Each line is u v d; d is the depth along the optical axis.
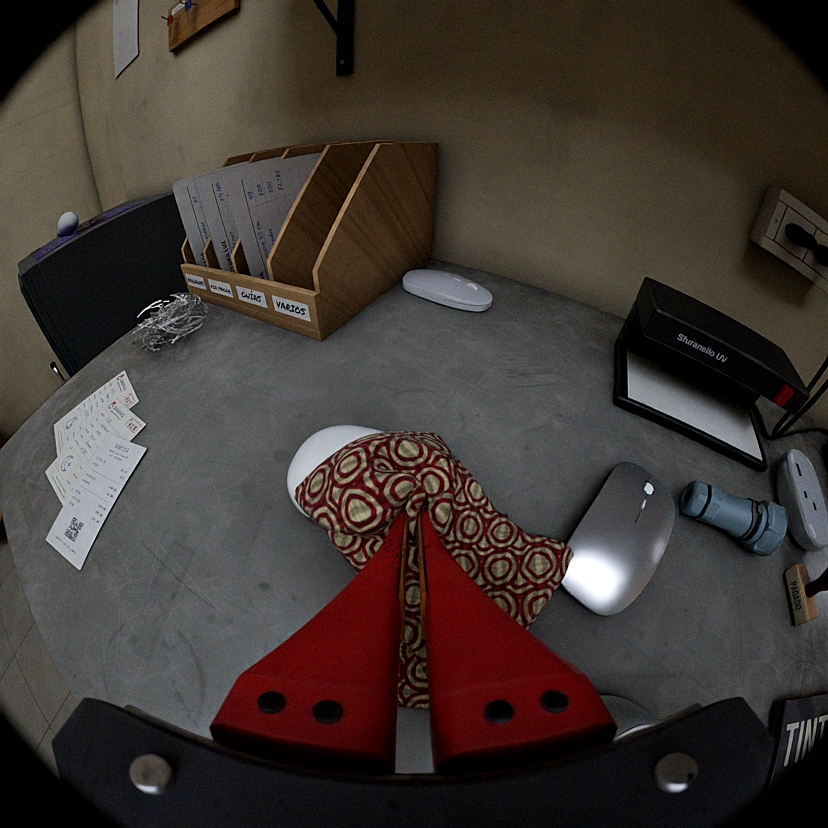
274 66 0.310
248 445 0.215
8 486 0.148
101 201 0.802
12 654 0.321
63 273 0.389
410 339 0.308
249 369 0.270
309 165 0.313
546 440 0.231
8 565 0.535
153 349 0.270
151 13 0.209
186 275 0.341
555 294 0.402
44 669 0.365
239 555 0.161
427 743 0.102
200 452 0.207
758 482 0.202
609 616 0.144
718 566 0.155
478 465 0.215
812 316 0.212
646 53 0.154
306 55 0.288
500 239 0.395
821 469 0.207
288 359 0.281
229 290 0.316
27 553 0.119
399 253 0.363
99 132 0.533
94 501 0.163
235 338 0.303
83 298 0.457
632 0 0.112
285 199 0.306
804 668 0.079
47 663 0.386
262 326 0.318
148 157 0.543
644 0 0.105
